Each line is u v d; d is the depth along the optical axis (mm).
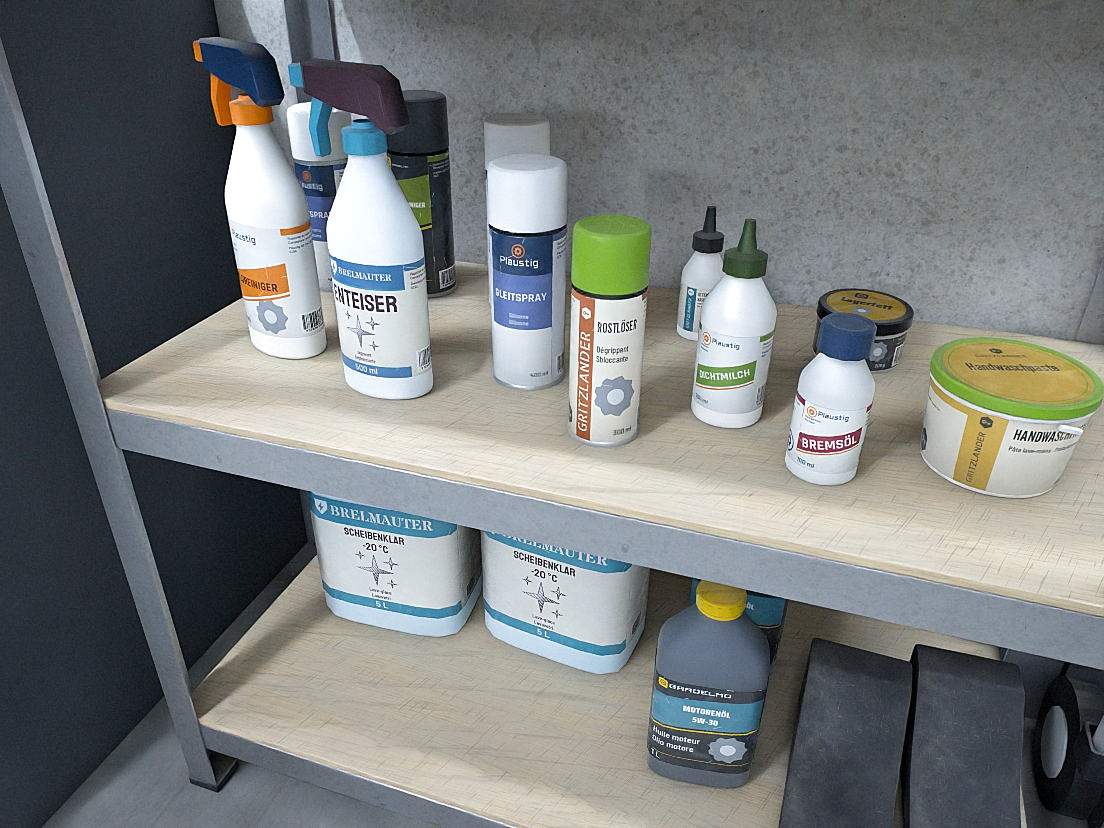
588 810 829
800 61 806
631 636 973
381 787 865
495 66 905
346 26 938
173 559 1071
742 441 669
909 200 833
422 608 1002
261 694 952
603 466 637
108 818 950
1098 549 555
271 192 712
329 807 963
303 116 839
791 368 779
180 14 929
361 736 903
